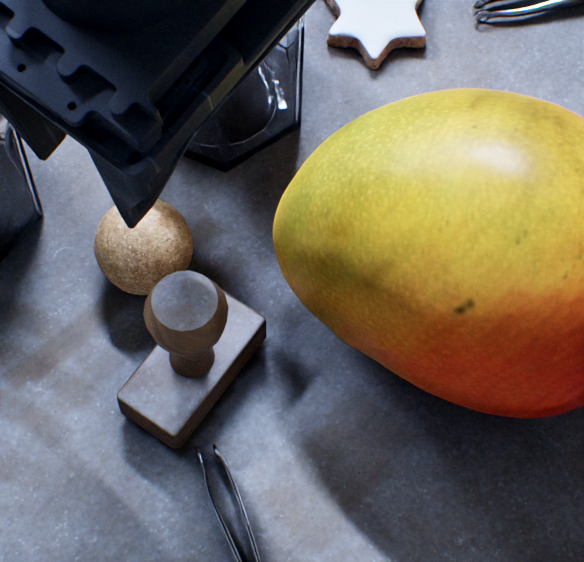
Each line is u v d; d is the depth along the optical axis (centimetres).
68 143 62.5
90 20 40.1
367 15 64.3
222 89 42.1
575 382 50.2
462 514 55.5
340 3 64.7
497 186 48.8
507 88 63.9
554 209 48.5
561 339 49.0
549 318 48.6
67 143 62.5
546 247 48.3
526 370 49.7
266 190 61.6
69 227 60.8
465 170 49.3
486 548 54.9
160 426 54.7
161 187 48.8
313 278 52.5
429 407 57.4
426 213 49.3
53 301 59.3
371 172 50.7
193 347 51.2
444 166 49.5
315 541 55.0
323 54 64.6
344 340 54.6
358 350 54.9
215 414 57.2
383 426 57.0
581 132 50.7
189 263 58.3
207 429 56.9
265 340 58.6
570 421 57.2
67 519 55.3
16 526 55.2
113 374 57.9
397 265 49.7
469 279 48.7
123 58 40.3
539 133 49.9
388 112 52.6
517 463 56.4
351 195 50.8
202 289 51.2
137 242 56.3
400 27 64.0
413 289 49.6
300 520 55.3
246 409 57.3
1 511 55.4
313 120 63.1
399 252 49.6
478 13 64.8
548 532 55.2
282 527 55.2
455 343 49.7
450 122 50.7
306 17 65.5
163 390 55.3
